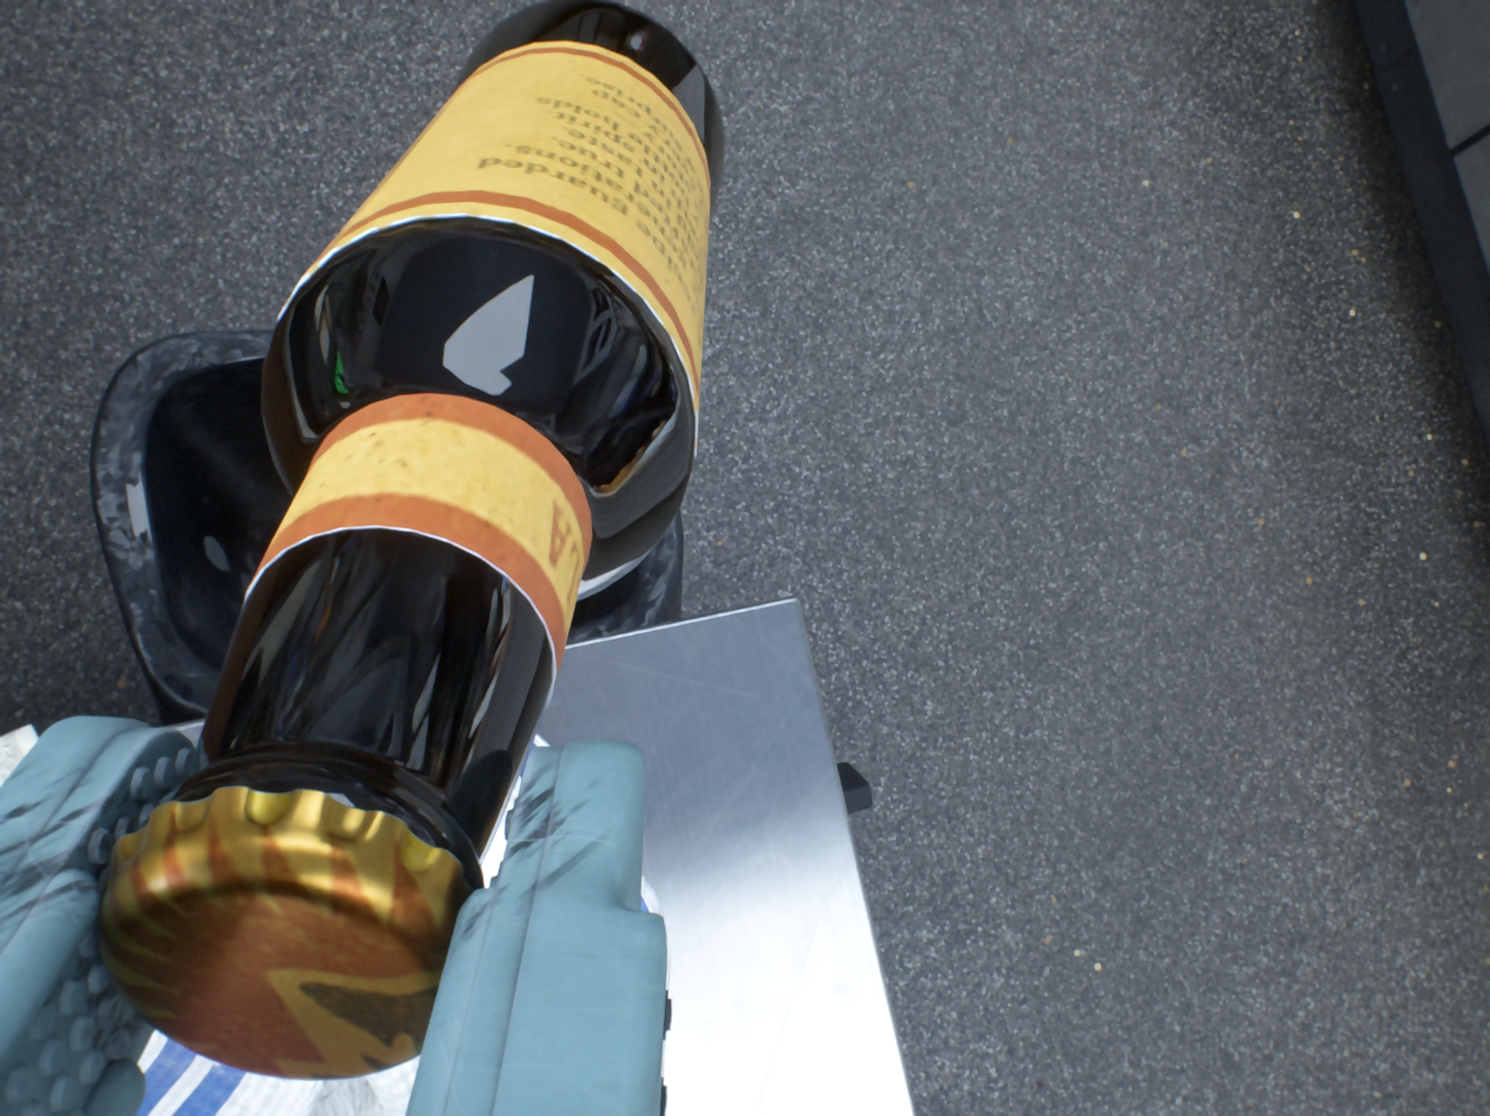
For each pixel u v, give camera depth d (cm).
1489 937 158.3
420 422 14.0
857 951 53.9
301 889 9.3
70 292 136.4
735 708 54.6
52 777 10.6
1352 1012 152.8
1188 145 168.8
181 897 9.3
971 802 147.5
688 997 52.2
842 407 152.4
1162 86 169.5
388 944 9.6
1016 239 161.1
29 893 9.5
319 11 147.3
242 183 142.1
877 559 150.1
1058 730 151.2
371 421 14.3
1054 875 148.0
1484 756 162.4
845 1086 52.9
